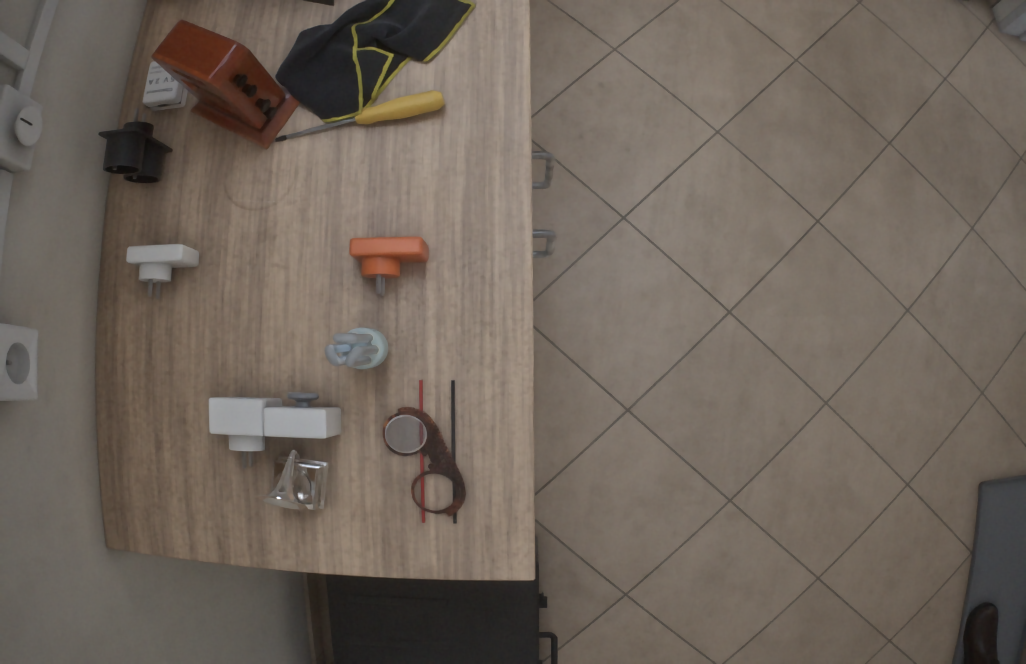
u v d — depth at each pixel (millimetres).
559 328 1583
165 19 774
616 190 1615
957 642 1482
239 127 745
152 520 709
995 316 1582
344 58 741
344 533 709
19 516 547
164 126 757
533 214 1610
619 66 1649
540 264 1598
